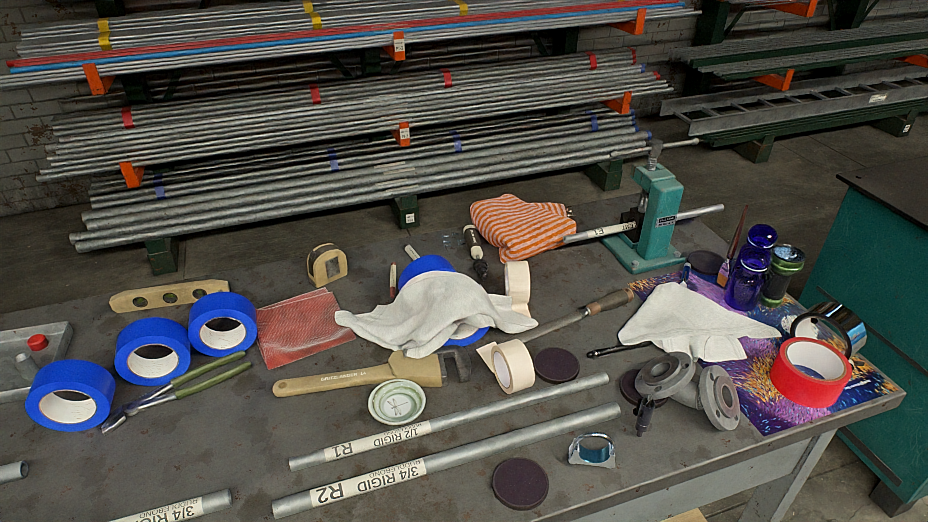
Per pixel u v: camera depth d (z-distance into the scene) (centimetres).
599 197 327.7
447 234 143.2
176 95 307.4
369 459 93.2
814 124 367.5
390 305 119.8
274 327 116.4
